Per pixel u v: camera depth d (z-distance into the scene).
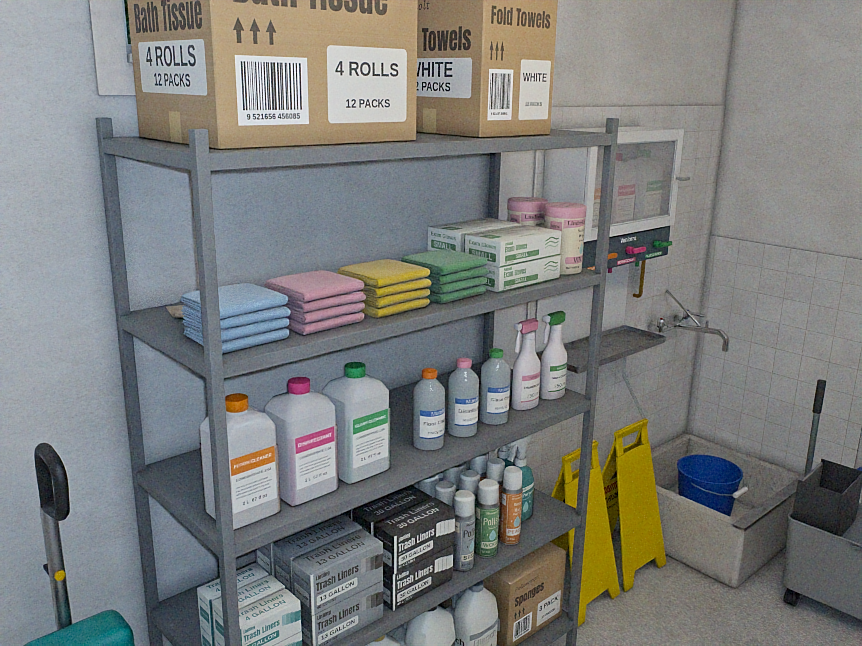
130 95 1.679
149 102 1.582
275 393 2.106
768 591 2.995
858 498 2.882
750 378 3.456
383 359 2.341
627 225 2.704
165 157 1.422
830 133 3.036
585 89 2.689
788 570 2.868
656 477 3.548
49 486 1.635
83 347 1.733
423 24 1.898
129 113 1.686
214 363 1.440
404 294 1.786
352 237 2.162
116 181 1.663
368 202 2.172
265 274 2.003
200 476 1.830
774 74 3.151
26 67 1.535
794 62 3.086
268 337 1.564
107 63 1.627
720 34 3.182
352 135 1.590
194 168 1.341
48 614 1.816
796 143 3.137
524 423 2.148
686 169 3.223
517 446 2.319
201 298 1.413
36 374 1.678
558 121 2.620
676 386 3.579
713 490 3.224
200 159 1.334
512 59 1.843
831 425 3.231
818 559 2.777
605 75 2.745
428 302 1.839
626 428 2.961
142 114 1.617
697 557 3.100
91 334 1.738
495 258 1.968
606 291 3.020
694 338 3.592
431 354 2.473
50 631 1.829
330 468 1.748
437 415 1.955
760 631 2.774
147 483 1.803
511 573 2.367
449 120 1.892
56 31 1.556
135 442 1.825
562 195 2.586
